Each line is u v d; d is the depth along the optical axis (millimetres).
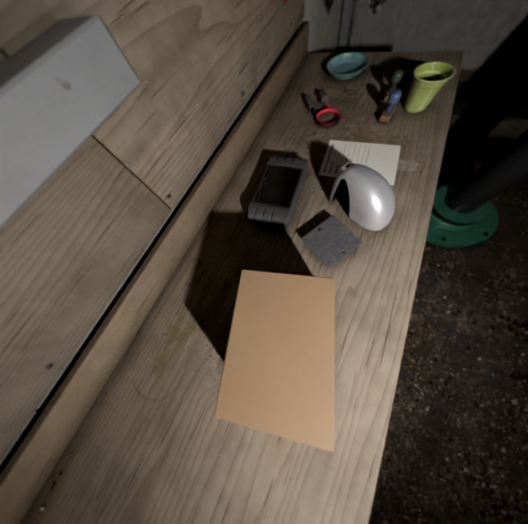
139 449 359
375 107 586
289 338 266
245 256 473
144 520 319
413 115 545
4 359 265
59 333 317
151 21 285
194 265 491
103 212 315
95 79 201
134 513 324
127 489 339
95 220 308
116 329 394
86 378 369
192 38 349
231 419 242
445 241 1173
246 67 507
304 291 286
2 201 173
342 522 276
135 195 354
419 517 810
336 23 1088
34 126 175
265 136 631
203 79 400
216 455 334
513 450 832
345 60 694
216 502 310
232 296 440
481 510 787
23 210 234
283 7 563
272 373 253
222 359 392
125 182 330
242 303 297
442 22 1035
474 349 987
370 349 350
